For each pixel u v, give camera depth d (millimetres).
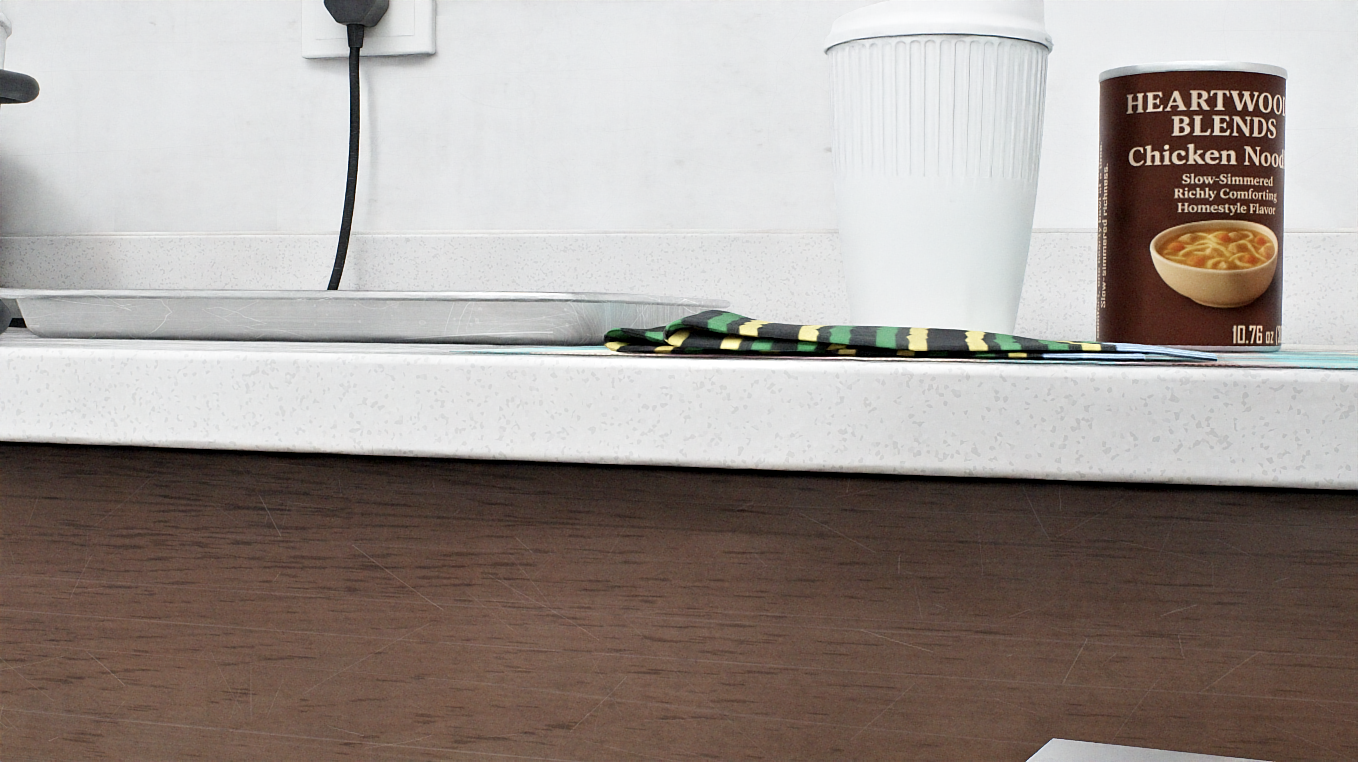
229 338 767
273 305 755
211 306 763
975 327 691
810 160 985
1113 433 453
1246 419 444
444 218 1048
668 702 510
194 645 554
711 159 1001
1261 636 463
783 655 500
